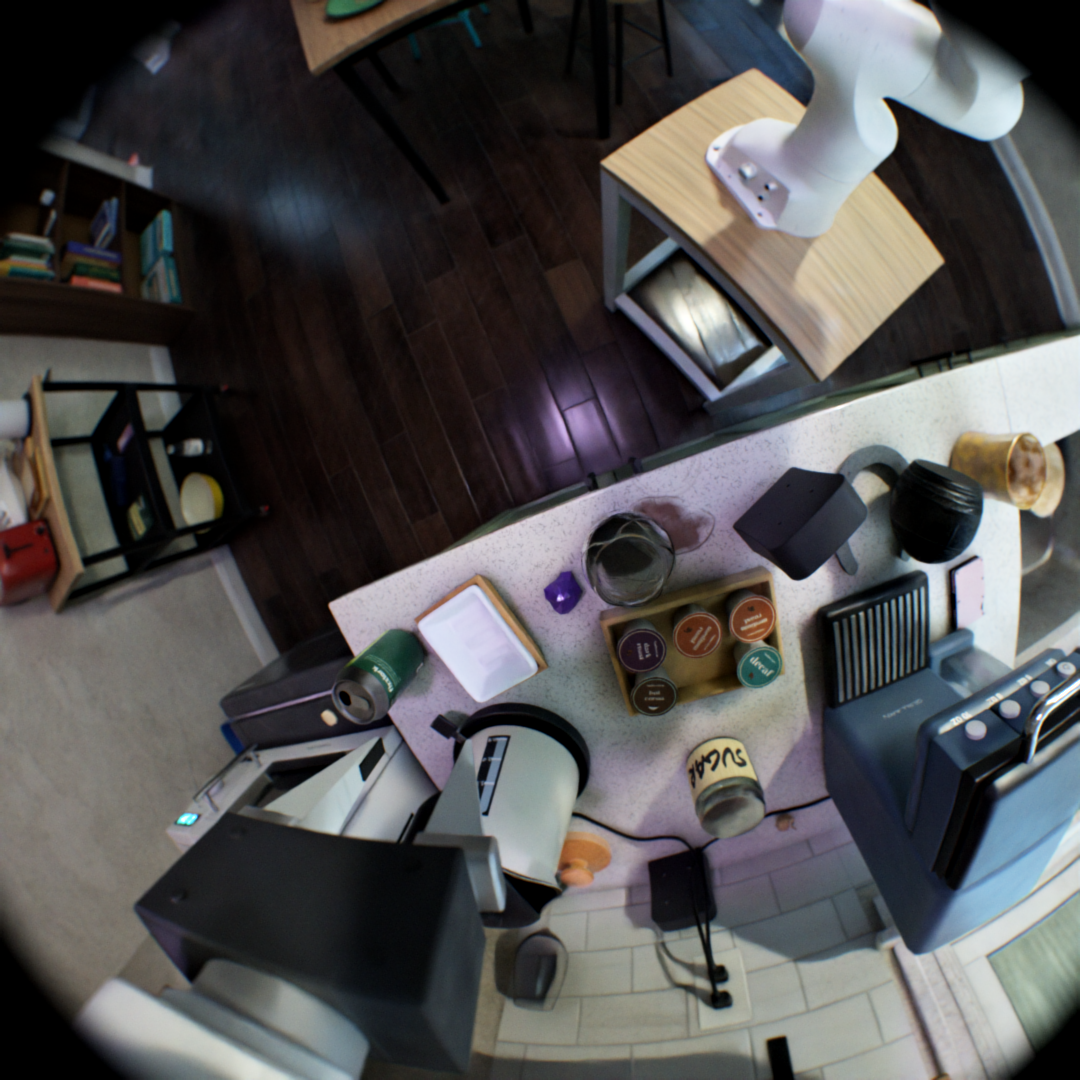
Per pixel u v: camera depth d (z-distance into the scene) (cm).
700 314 111.9
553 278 113.1
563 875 50.5
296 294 119.6
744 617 38.1
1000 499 29.3
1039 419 31.2
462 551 44.3
